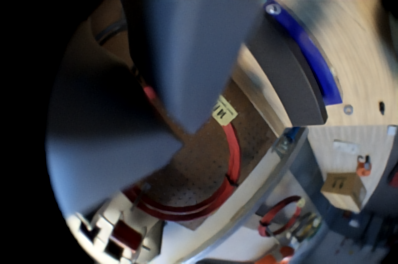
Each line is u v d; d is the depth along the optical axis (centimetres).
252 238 43.7
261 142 41.4
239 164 27.3
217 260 34.3
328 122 27.0
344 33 8.2
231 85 36.3
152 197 24.7
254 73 35.2
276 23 12.3
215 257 34.1
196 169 31.6
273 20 12.1
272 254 42.0
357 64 10.4
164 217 20.4
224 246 36.7
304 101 17.0
